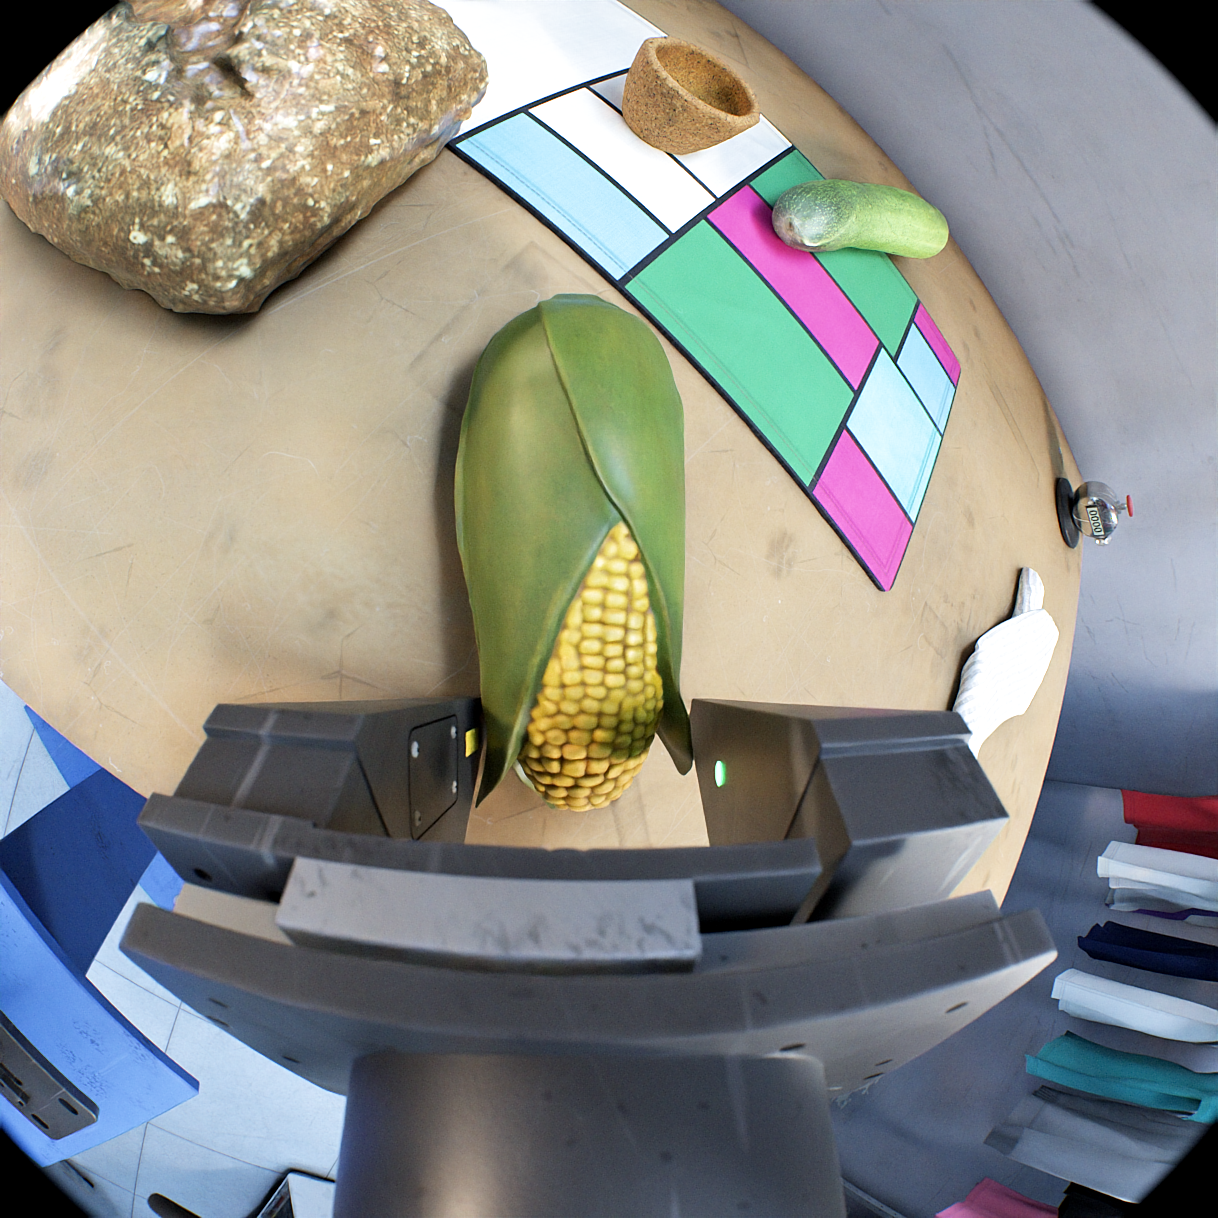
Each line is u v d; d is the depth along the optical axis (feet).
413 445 0.524
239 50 0.187
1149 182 0.581
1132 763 2.957
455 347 0.542
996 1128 1.615
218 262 0.312
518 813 0.570
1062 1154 1.133
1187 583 1.550
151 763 0.398
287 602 0.468
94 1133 0.363
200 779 0.197
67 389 0.343
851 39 0.774
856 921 0.167
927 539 0.936
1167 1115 1.114
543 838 0.582
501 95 0.544
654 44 0.503
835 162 0.908
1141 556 1.665
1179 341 0.892
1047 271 1.074
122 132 0.182
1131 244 0.787
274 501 0.461
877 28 0.702
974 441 1.069
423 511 0.530
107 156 0.189
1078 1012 1.928
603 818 0.616
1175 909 1.971
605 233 0.617
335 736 0.218
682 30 0.728
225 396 0.433
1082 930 3.010
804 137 0.865
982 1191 1.658
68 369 0.341
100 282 0.344
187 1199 1.741
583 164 0.603
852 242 0.744
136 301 0.372
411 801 0.292
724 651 0.698
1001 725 1.107
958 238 1.183
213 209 0.277
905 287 0.958
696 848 0.176
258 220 0.311
